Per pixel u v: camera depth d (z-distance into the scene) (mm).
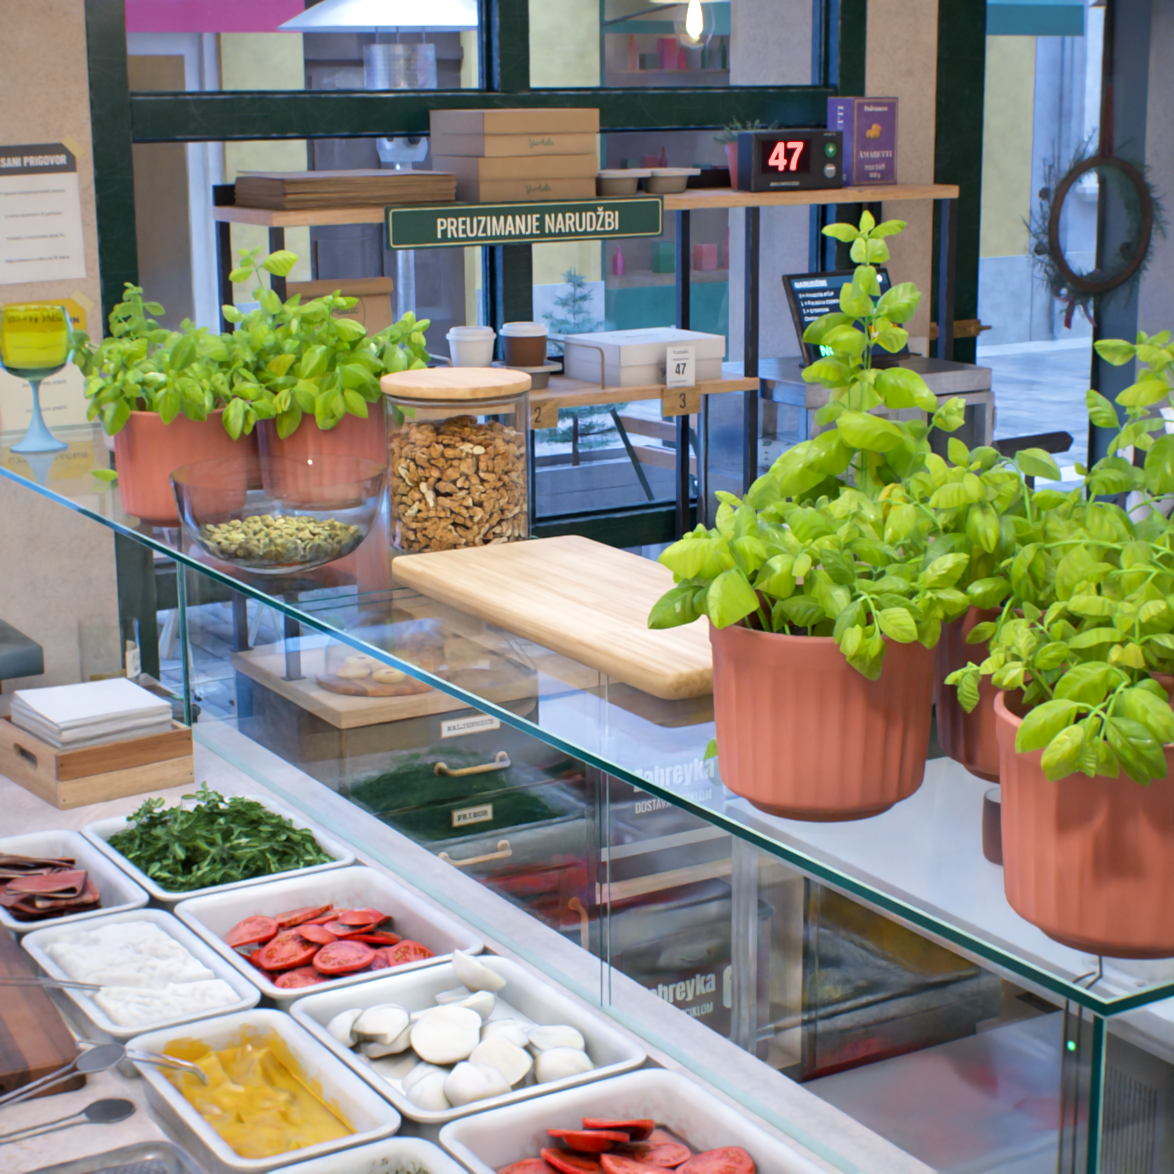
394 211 3455
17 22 3353
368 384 2395
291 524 2227
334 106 3649
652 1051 2211
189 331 2790
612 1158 1986
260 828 2768
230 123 3562
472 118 3570
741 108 4065
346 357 2430
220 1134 2050
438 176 3519
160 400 2283
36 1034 2178
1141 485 1551
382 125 3700
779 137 3837
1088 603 1240
